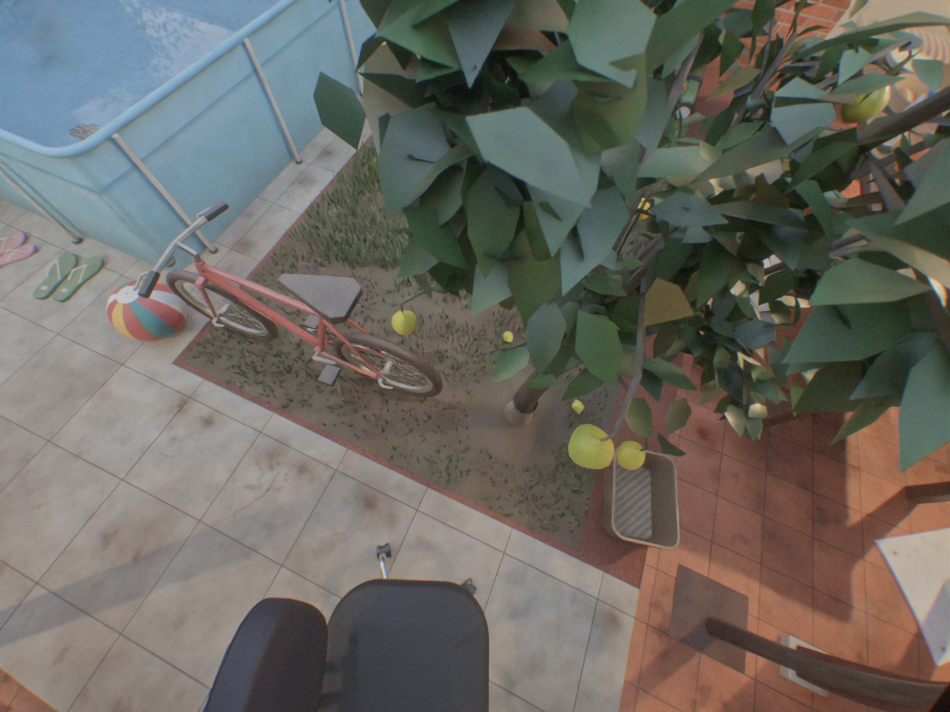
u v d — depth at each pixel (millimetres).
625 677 1457
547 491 1738
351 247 2304
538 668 1456
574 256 248
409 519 1662
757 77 795
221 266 2203
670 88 716
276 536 1609
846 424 305
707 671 1478
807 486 1804
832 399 321
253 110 2203
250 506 1655
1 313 2009
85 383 1864
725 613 1562
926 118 299
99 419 1791
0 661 1394
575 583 1584
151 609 1484
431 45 216
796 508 1758
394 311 2120
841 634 1554
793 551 1678
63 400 1823
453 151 260
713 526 1706
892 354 272
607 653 1486
